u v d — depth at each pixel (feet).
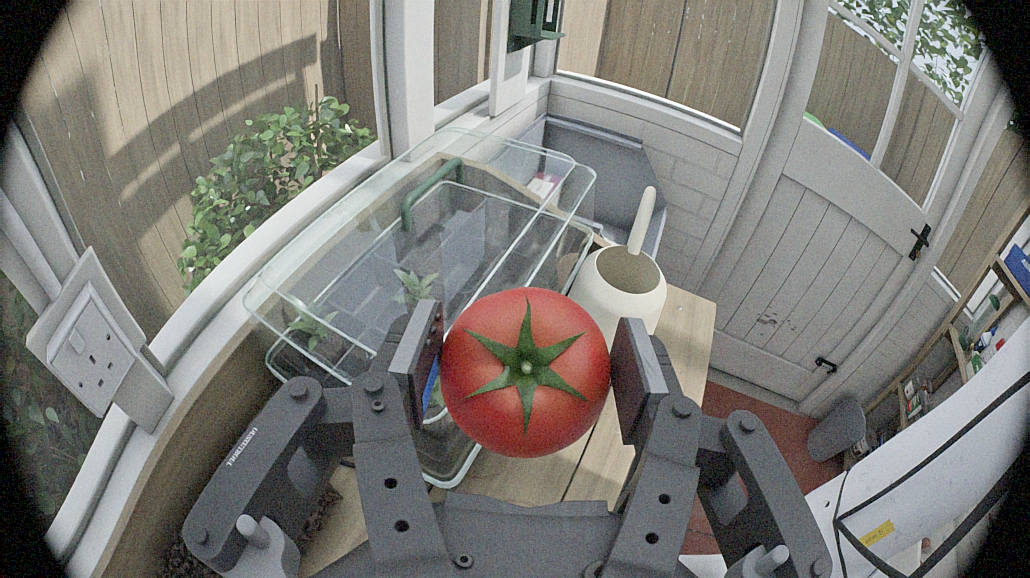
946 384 2.089
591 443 1.313
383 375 0.292
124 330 0.625
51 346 0.283
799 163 2.638
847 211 2.584
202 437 0.942
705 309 1.787
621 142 3.014
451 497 0.213
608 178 3.369
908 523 0.300
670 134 3.014
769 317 3.911
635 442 0.320
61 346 0.310
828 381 3.807
